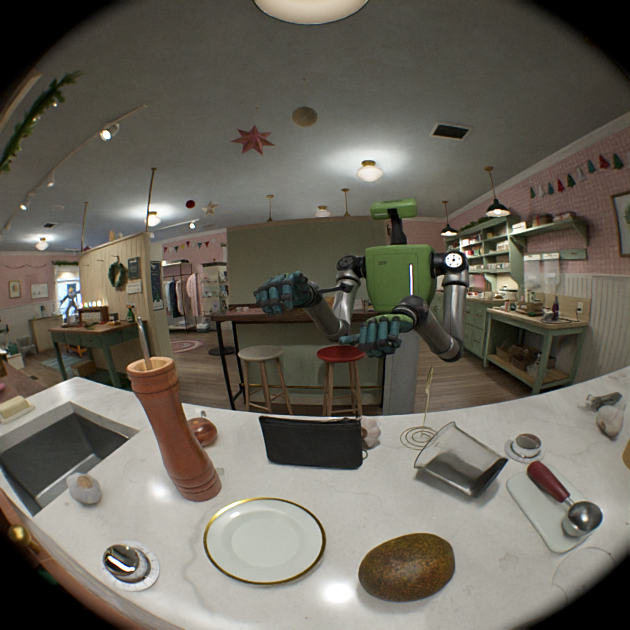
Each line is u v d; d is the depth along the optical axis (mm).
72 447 313
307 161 2276
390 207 829
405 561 82
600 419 191
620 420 148
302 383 2010
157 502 175
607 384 302
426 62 686
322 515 193
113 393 450
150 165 1718
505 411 353
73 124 628
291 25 450
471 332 2914
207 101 1026
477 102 962
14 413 197
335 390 1993
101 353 2227
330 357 1505
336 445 268
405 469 262
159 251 2307
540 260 2004
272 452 283
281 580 94
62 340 1576
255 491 230
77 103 464
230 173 2371
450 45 483
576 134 789
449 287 778
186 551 115
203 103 1037
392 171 2525
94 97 510
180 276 5526
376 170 2215
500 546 97
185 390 2244
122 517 129
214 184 2615
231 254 1882
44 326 3078
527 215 2090
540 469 161
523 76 506
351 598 78
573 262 1494
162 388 182
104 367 2261
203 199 3090
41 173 897
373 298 971
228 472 261
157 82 663
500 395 1790
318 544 142
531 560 60
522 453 222
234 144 1733
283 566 114
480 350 2656
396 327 392
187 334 5155
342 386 1895
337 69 851
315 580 102
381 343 386
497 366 2476
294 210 4266
